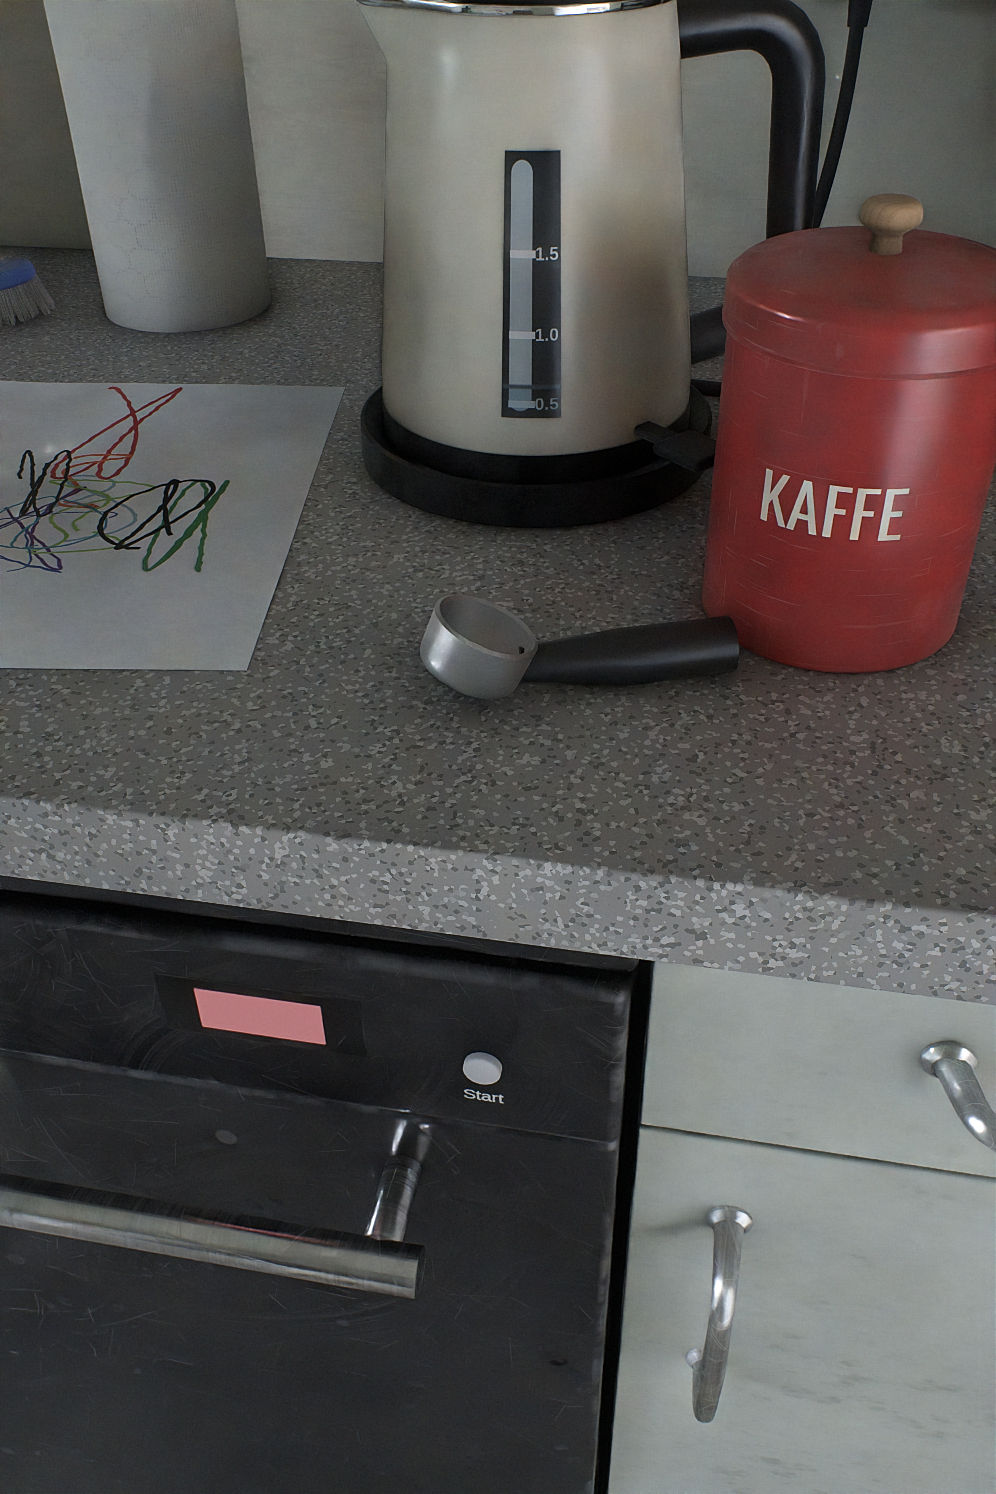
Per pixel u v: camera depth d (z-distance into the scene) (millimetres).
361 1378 726
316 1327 700
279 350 798
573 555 585
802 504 467
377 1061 541
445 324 574
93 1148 633
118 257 804
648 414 601
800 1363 650
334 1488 826
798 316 430
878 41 796
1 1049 591
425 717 486
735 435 479
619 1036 503
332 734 479
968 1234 560
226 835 442
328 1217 630
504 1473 765
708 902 417
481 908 439
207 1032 550
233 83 771
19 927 533
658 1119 553
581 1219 589
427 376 593
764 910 415
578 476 601
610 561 580
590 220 542
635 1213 599
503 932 444
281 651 524
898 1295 598
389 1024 524
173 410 723
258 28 860
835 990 486
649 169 546
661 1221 599
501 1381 697
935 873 414
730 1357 659
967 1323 601
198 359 788
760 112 833
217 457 673
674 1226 599
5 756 471
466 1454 759
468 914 442
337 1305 681
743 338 454
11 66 906
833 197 855
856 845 425
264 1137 599
